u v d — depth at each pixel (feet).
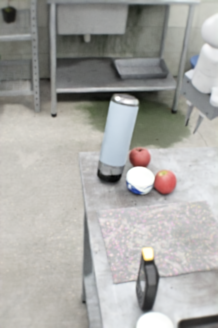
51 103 9.601
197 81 3.236
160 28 10.697
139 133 9.512
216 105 3.178
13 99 10.329
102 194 4.053
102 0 8.041
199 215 3.884
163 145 9.224
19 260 6.695
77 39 10.607
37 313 5.982
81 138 9.253
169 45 11.055
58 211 7.572
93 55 10.968
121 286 3.274
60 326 5.845
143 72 10.352
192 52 11.277
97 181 4.189
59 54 10.815
